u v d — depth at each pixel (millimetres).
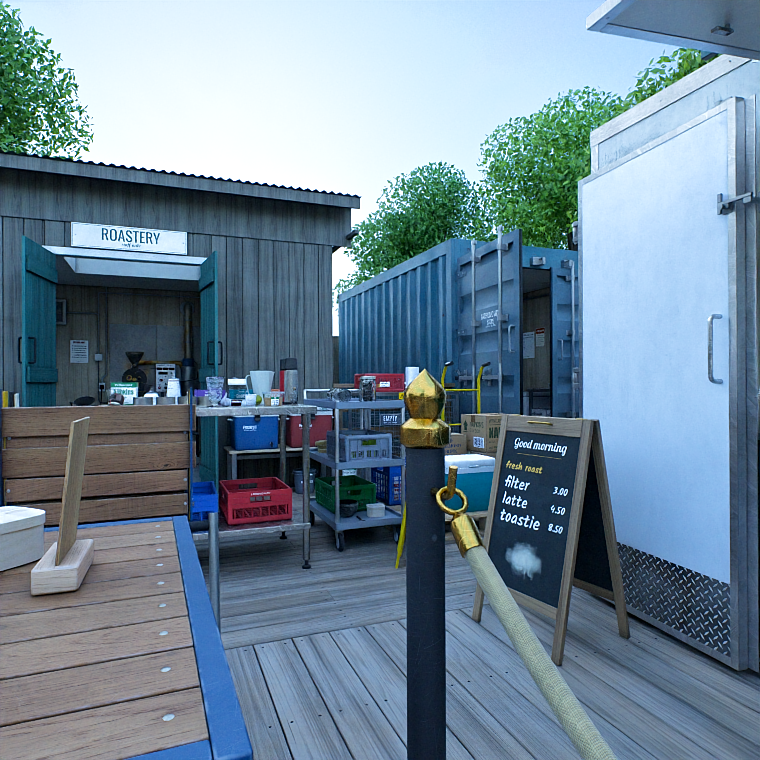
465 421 4270
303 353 5275
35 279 4121
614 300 2367
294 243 5247
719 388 1887
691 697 1718
